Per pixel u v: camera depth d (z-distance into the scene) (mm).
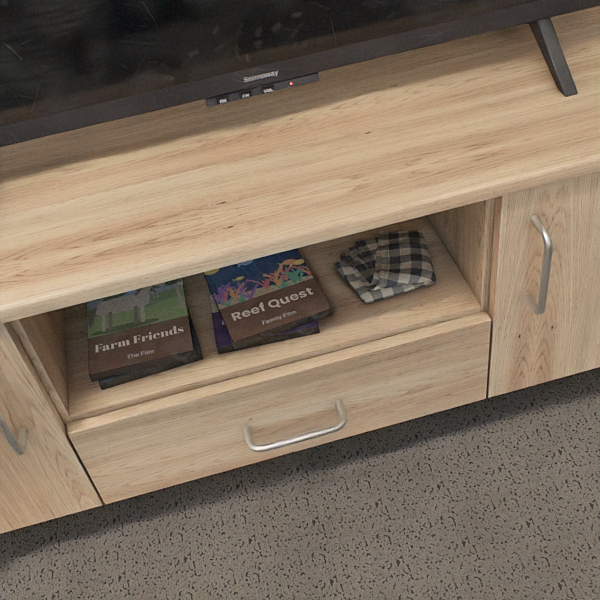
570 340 1135
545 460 1214
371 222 889
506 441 1245
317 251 1185
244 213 909
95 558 1189
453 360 1102
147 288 1131
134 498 1253
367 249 1162
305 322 1062
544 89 1012
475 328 1068
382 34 973
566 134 941
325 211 894
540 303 997
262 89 983
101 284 858
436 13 971
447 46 1115
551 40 1009
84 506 1122
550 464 1208
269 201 919
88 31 886
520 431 1255
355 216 883
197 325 1108
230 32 926
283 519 1197
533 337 1111
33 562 1196
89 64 911
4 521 1102
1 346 894
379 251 1147
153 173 985
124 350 1052
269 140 1006
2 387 935
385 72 1087
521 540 1129
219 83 965
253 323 1059
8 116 929
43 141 1067
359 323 1074
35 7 856
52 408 988
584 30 1101
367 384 1092
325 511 1198
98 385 1053
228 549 1173
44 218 948
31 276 876
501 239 969
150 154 1015
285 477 1247
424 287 1107
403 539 1152
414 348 1066
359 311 1090
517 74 1044
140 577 1159
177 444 1081
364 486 1220
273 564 1149
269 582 1130
